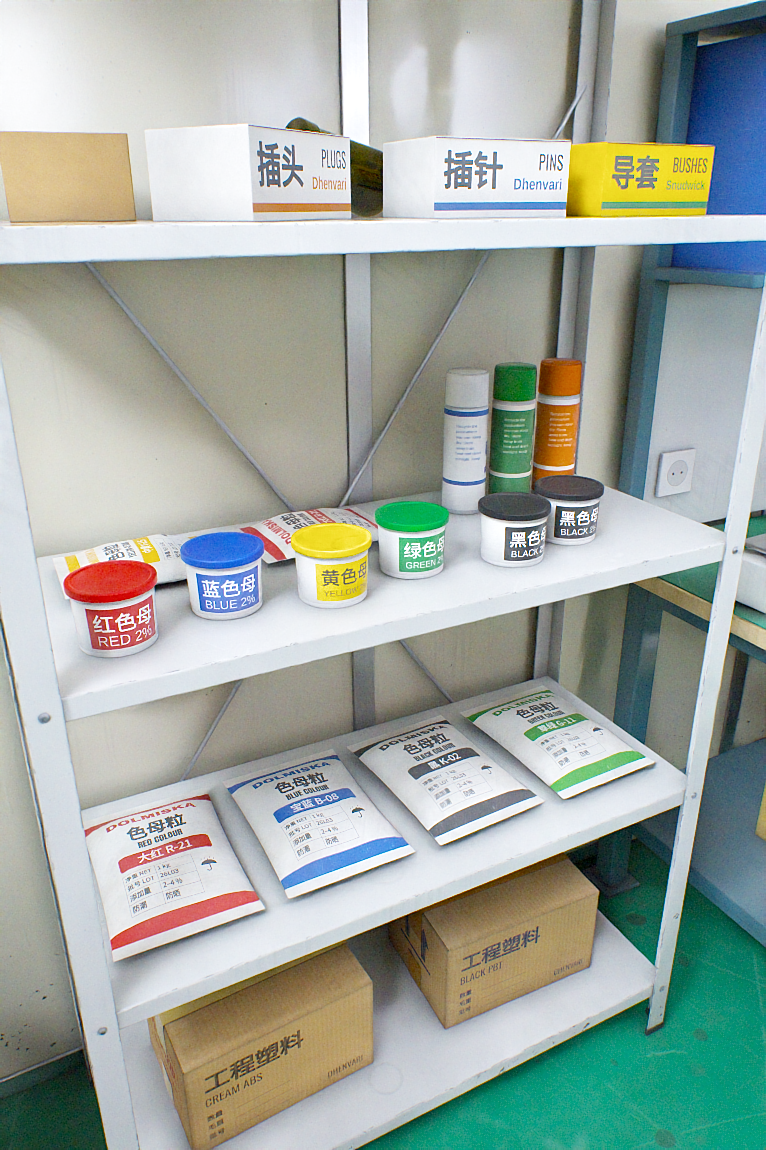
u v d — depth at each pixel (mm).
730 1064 1503
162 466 1207
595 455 1571
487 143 926
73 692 828
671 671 1891
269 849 1196
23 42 966
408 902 1144
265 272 1179
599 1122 1410
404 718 1544
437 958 1406
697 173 1070
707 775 1905
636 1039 1550
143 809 1286
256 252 758
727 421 1644
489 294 1353
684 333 1517
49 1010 1440
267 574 1092
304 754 1444
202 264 1137
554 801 1326
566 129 1315
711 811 1791
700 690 1325
